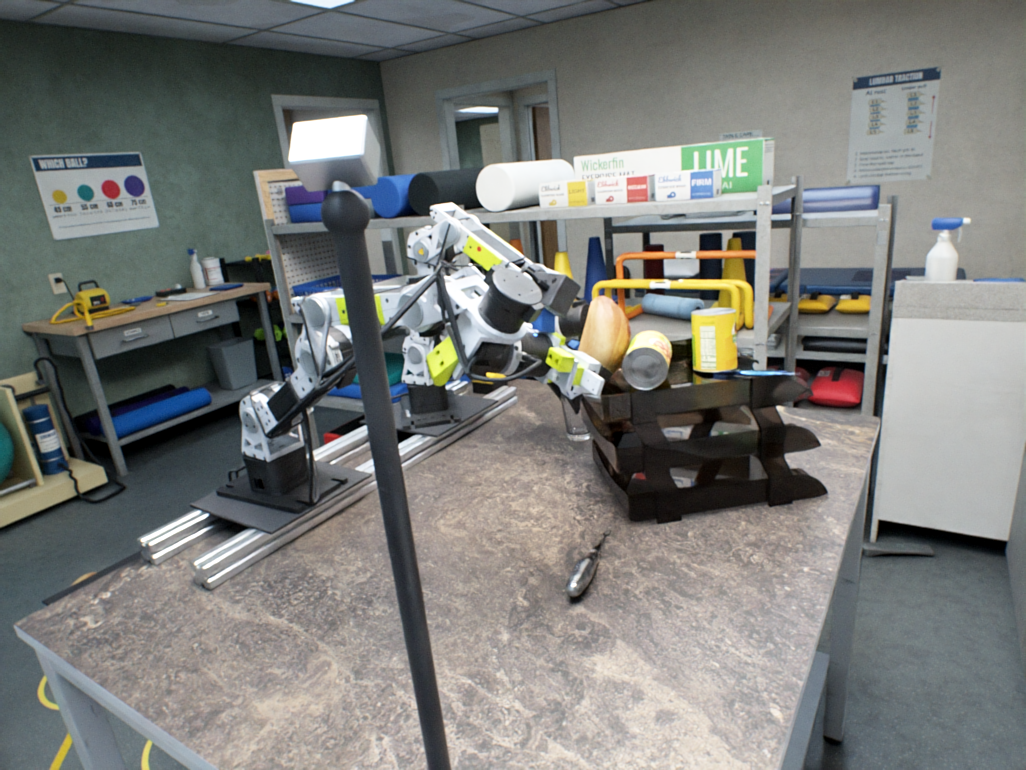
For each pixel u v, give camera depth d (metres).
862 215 2.094
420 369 1.432
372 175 0.361
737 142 1.944
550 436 1.419
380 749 0.673
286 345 4.622
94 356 3.455
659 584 0.892
